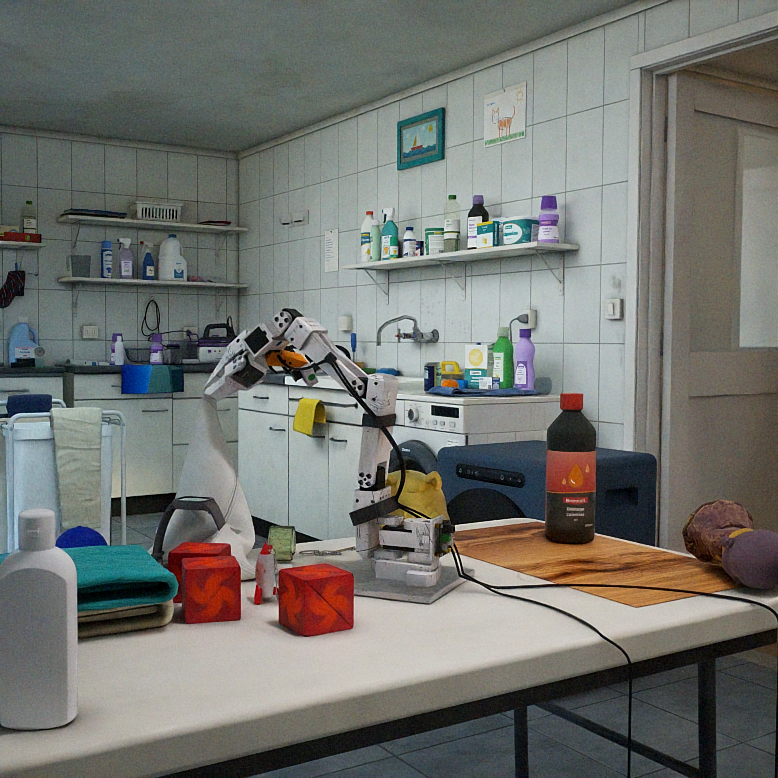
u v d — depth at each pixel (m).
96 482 3.181
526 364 3.905
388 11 3.743
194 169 6.433
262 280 6.324
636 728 2.698
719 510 1.342
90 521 3.164
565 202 3.969
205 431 1.346
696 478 3.822
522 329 3.910
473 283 4.481
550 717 2.773
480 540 1.539
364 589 1.200
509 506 2.970
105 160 6.118
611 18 3.721
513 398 3.638
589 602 1.180
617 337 3.743
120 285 6.202
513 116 4.219
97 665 0.940
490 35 4.027
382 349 5.137
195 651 0.984
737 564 1.221
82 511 3.152
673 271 3.674
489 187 4.371
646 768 2.444
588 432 1.506
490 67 4.351
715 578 1.299
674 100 3.650
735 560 1.223
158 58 4.387
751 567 1.207
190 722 0.803
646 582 1.275
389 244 4.796
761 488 4.064
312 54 4.310
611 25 3.738
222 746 0.812
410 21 3.858
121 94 5.034
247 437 5.273
